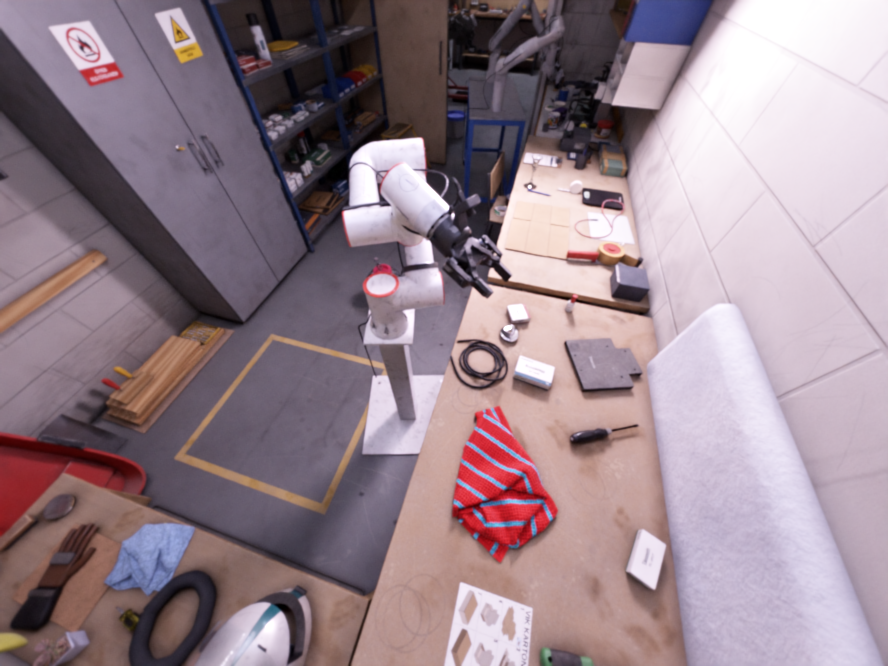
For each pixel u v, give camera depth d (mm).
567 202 1621
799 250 609
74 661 884
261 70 1891
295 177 2400
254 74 1834
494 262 609
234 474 1617
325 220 2867
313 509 1520
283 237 2363
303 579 1007
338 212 2994
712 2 1219
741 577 522
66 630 924
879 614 381
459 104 5267
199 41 1495
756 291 691
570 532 718
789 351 582
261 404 1861
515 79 6249
